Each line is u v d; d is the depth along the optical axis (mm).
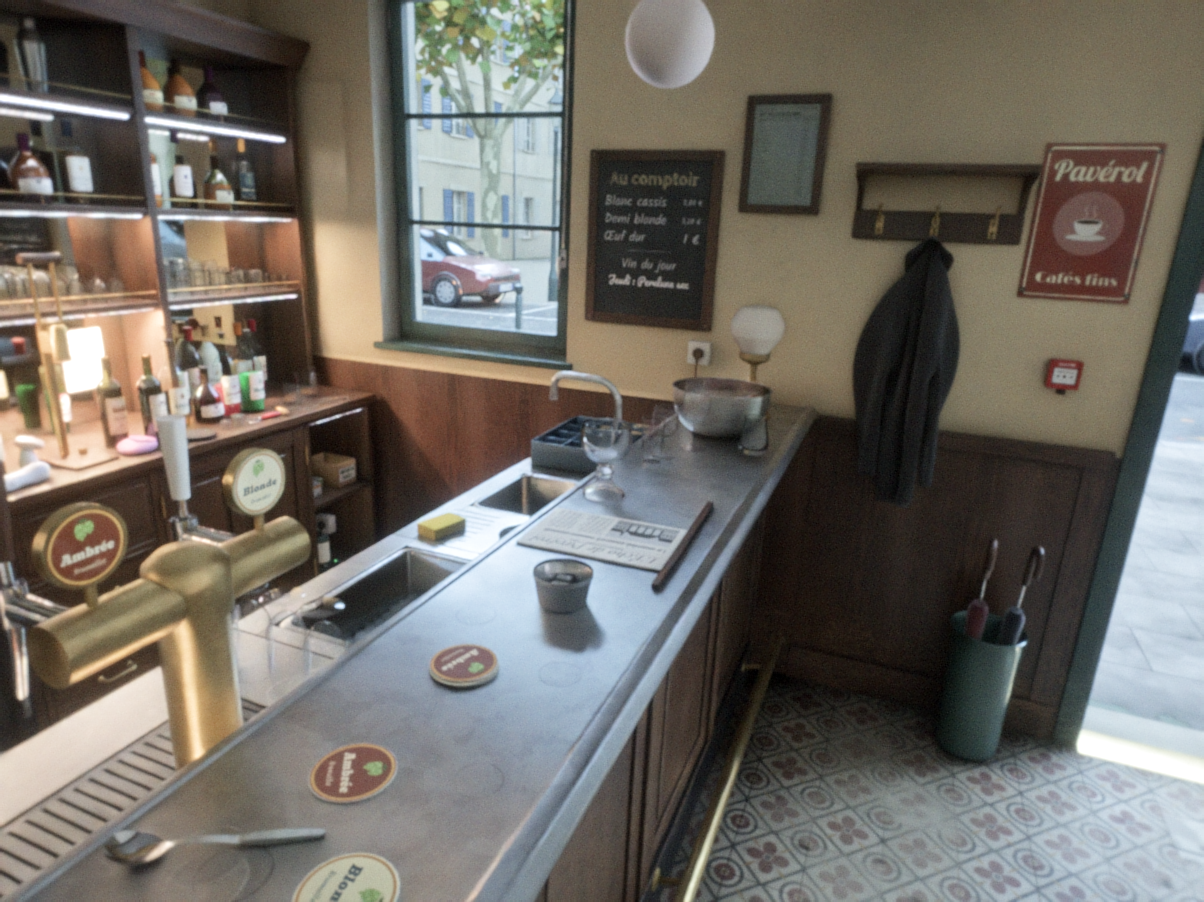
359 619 1727
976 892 2040
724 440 2203
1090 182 2220
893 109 2369
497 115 2973
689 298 2753
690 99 2591
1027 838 2231
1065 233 2276
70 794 1024
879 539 2728
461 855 733
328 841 743
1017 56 2214
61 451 2343
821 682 2940
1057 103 2206
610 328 2917
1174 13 2058
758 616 2988
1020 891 2049
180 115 2763
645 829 1714
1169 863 2163
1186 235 2159
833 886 2040
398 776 833
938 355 2366
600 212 2798
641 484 1800
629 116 2684
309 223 3331
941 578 2680
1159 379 2271
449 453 3359
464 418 3281
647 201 2722
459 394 3259
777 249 2608
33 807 1000
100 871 699
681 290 2757
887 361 2461
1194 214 2140
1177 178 2145
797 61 2437
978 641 2411
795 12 2404
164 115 2629
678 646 1133
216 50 2801
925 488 2623
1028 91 2225
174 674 868
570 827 785
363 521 3550
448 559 1829
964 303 2431
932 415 2384
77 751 1136
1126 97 2143
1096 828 2281
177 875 698
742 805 2313
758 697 2482
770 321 2344
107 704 1245
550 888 1212
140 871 701
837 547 2795
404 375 3345
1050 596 2557
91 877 693
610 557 1386
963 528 2608
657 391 2909
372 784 817
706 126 2594
